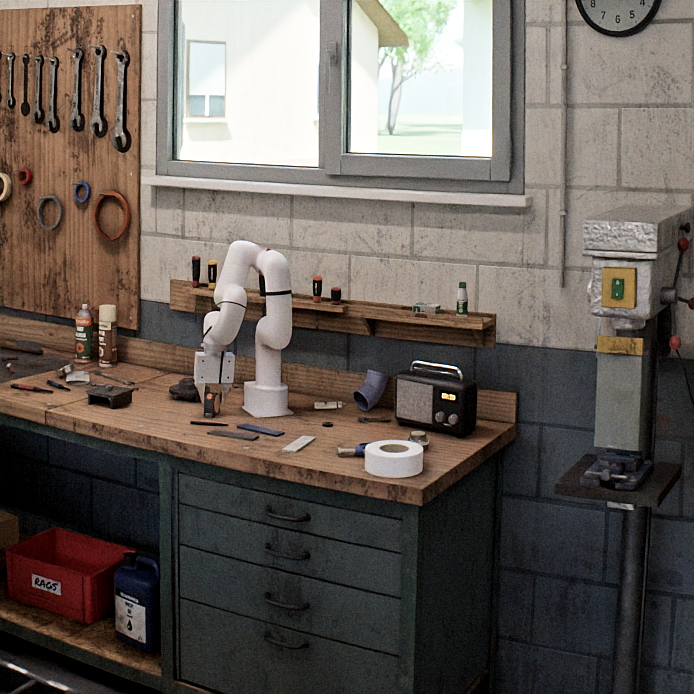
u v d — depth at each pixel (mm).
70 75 4415
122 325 4231
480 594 3302
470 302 3563
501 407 3460
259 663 3129
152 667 3356
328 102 3833
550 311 3428
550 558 3371
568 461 3365
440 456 3125
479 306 3547
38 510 4447
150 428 3370
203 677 3225
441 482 2952
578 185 3409
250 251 3571
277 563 3116
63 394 3720
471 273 3568
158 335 4171
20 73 4553
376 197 3688
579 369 3368
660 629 3176
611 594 3262
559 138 3447
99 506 4284
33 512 4461
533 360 3445
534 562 3396
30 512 4469
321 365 3821
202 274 4084
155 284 4188
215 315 3534
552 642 3344
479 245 3559
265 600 3084
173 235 4159
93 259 4316
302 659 3058
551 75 3470
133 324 4205
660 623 3177
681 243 2867
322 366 3819
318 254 3849
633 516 3049
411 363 3653
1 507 4555
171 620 3282
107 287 4275
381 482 2914
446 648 3082
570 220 3413
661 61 3298
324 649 3024
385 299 3714
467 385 3305
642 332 3076
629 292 2845
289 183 3921
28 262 4488
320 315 3808
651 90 3309
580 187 3405
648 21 3296
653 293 2852
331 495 3030
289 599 3090
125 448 3396
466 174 3570
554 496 3378
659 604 3184
